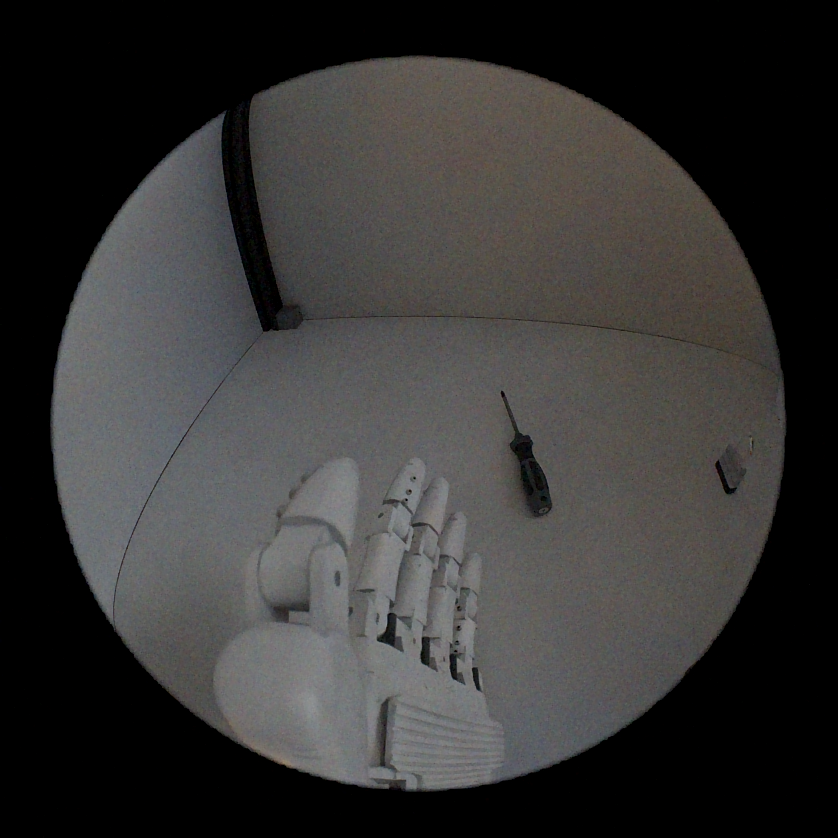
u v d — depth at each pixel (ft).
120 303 0.925
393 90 1.056
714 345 1.730
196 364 1.521
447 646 0.384
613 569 0.897
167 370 1.311
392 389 1.577
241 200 1.462
